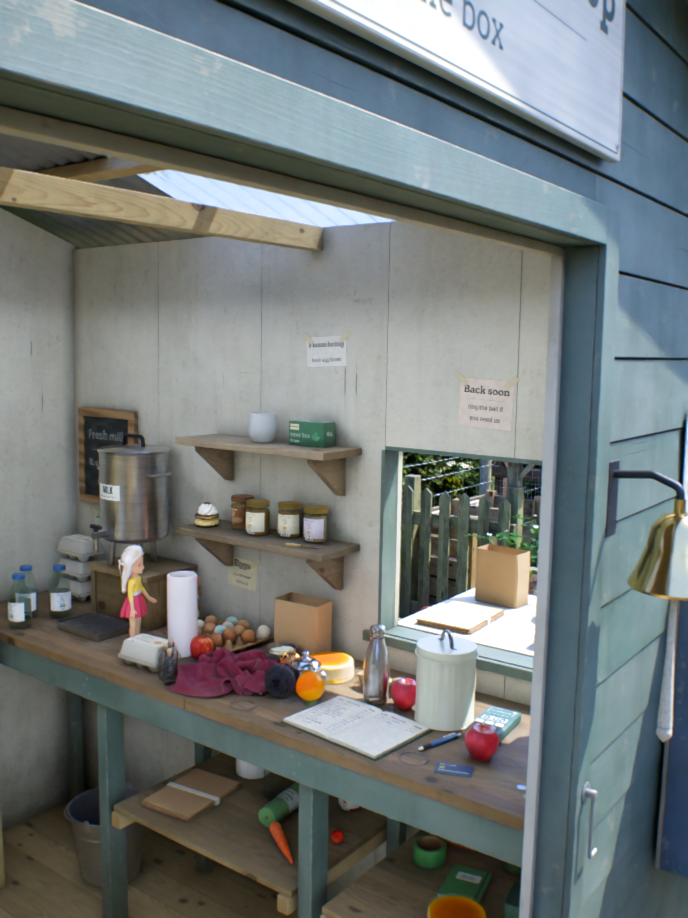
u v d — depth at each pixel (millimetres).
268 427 2688
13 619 2901
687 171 1464
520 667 2369
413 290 2473
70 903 2879
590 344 1168
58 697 3474
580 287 1169
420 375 2483
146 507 2929
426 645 2234
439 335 2436
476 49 826
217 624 2920
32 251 3216
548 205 989
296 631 2667
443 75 800
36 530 3333
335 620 2740
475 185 853
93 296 3304
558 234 1050
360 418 2619
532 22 915
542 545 1220
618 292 1245
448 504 5360
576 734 1226
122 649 2604
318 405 2709
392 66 755
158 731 3294
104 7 517
